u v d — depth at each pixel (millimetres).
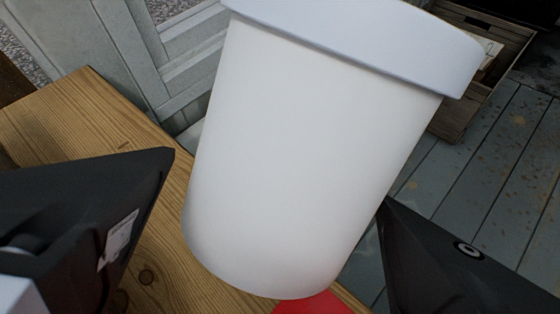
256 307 247
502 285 72
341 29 56
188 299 252
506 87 1458
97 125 370
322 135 68
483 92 1038
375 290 953
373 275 979
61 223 57
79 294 57
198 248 92
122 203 66
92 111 384
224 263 87
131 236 80
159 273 265
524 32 1219
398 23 55
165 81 589
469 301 63
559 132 1291
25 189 60
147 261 272
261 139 72
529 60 1565
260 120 71
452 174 1188
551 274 964
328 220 79
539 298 70
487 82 1442
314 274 89
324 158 70
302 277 88
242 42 72
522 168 1194
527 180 1162
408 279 83
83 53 453
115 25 462
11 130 369
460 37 59
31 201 57
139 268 268
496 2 1426
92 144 352
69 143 354
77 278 54
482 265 79
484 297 69
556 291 935
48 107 390
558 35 1680
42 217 56
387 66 58
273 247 81
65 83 417
